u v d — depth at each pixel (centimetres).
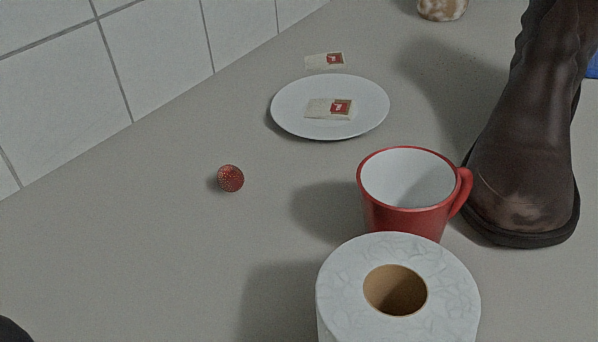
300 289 46.9
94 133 65.1
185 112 70.4
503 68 73.6
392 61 77.4
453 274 35.1
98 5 59.9
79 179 60.8
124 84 66.0
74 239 53.5
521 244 47.2
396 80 73.2
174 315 45.7
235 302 46.3
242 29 79.6
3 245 53.6
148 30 66.2
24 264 51.5
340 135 61.4
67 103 60.9
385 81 73.2
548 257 48.1
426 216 41.2
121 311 46.5
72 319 46.3
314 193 56.5
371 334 32.0
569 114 52.5
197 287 47.8
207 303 46.4
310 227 52.6
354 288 34.6
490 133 53.6
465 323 32.3
